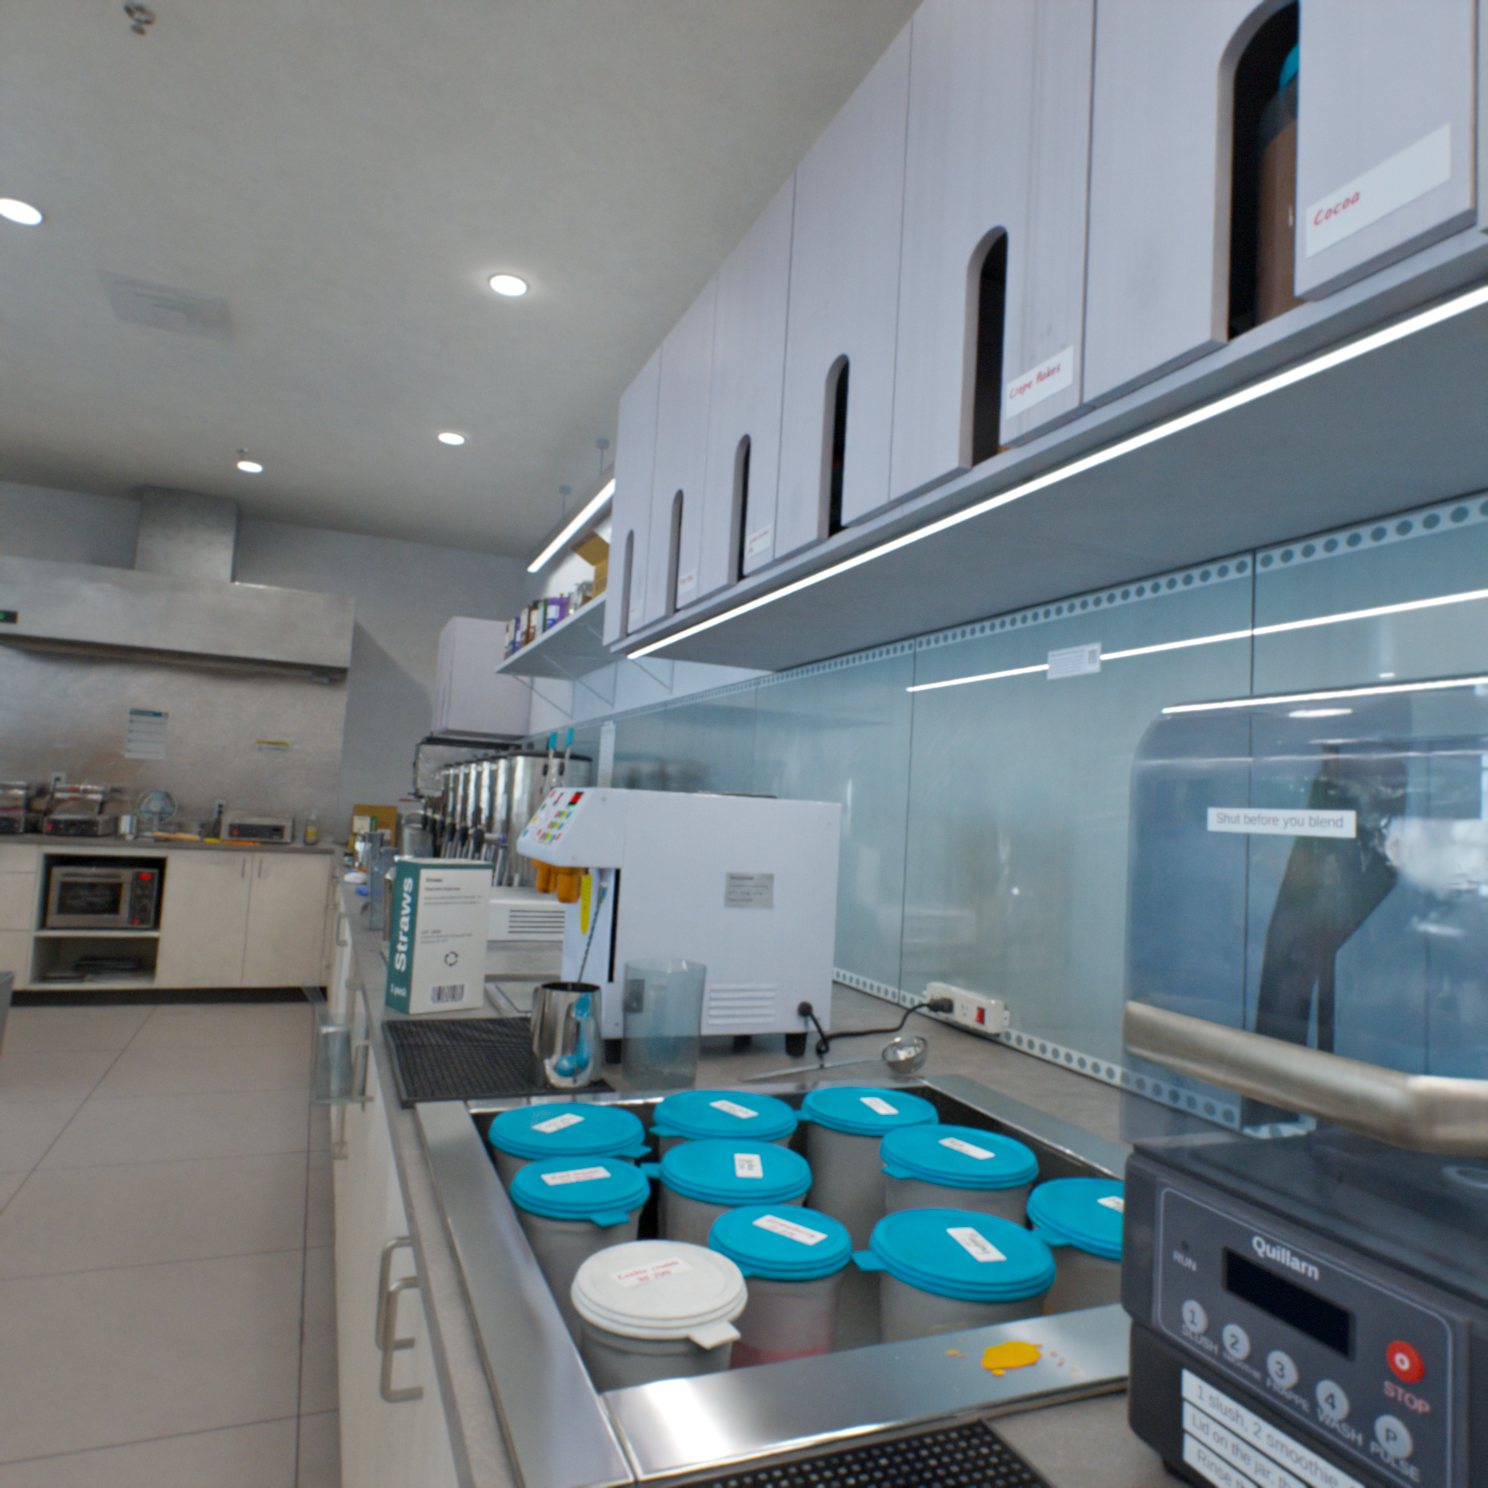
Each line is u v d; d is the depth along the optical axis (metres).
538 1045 1.213
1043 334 0.952
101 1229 2.805
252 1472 1.851
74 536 6.131
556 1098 1.164
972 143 1.093
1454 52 0.608
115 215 3.088
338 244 3.179
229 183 2.889
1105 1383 0.632
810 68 2.314
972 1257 0.786
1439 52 0.617
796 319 1.498
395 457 5.169
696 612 1.870
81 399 4.621
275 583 6.553
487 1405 0.585
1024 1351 0.660
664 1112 1.099
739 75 2.349
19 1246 2.677
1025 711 1.648
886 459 1.212
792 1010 1.460
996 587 1.537
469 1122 1.060
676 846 1.402
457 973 1.657
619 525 2.364
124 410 4.728
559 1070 1.199
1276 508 1.100
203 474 5.644
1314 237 0.687
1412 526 1.075
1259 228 0.786
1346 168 0.669
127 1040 4.832
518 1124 1.050
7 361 4.239
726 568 1.685
